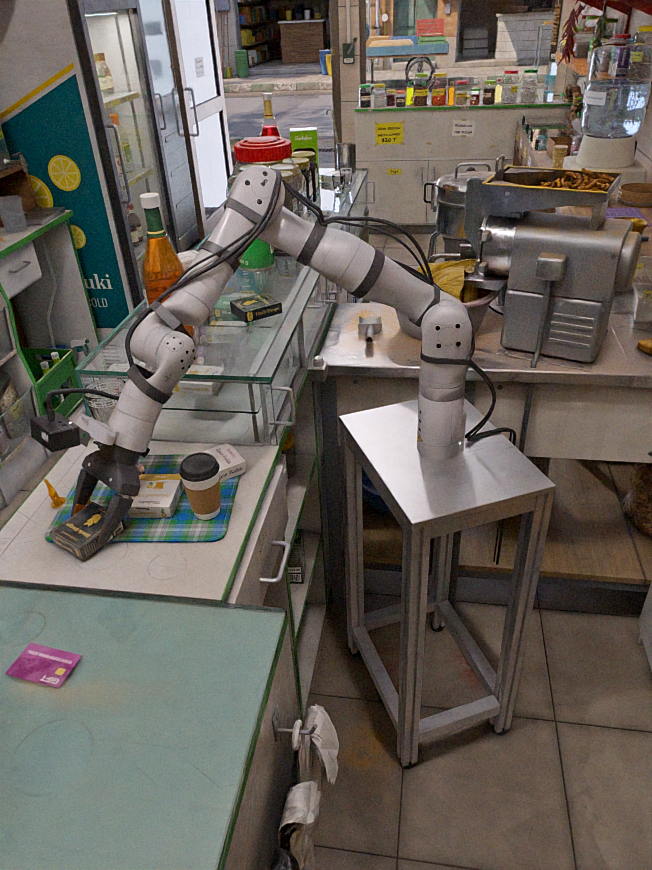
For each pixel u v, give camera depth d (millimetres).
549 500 1314
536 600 2142
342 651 2009
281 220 1198
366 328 1750
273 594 1496
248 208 1097
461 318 1210
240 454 1295
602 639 2003
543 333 1559
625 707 1812
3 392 2703
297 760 929
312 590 2075
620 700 1830
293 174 2013
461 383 1297
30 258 2716
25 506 1189
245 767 772
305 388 1666
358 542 1731
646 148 3221
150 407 1064
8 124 2877
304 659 1929
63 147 2895
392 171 5146
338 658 1989
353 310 1913
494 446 1417
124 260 3151
